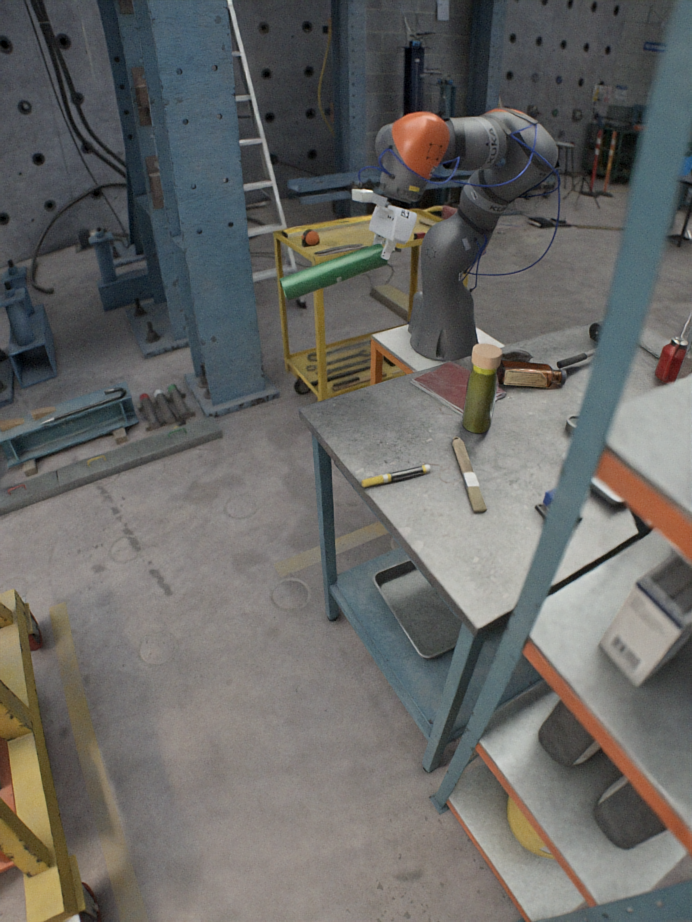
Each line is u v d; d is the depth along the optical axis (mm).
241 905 1166
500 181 1320
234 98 1848
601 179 7604
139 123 2372
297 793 1402
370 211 5211
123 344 3349
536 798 886
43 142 4352
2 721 1161
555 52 6174
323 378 2372
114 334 3466
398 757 1479
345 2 3642
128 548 2081
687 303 3886
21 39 3780
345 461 1138
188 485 2349
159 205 2694
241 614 1860
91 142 4580
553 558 610
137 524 2178
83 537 2124
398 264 4243
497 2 3983
